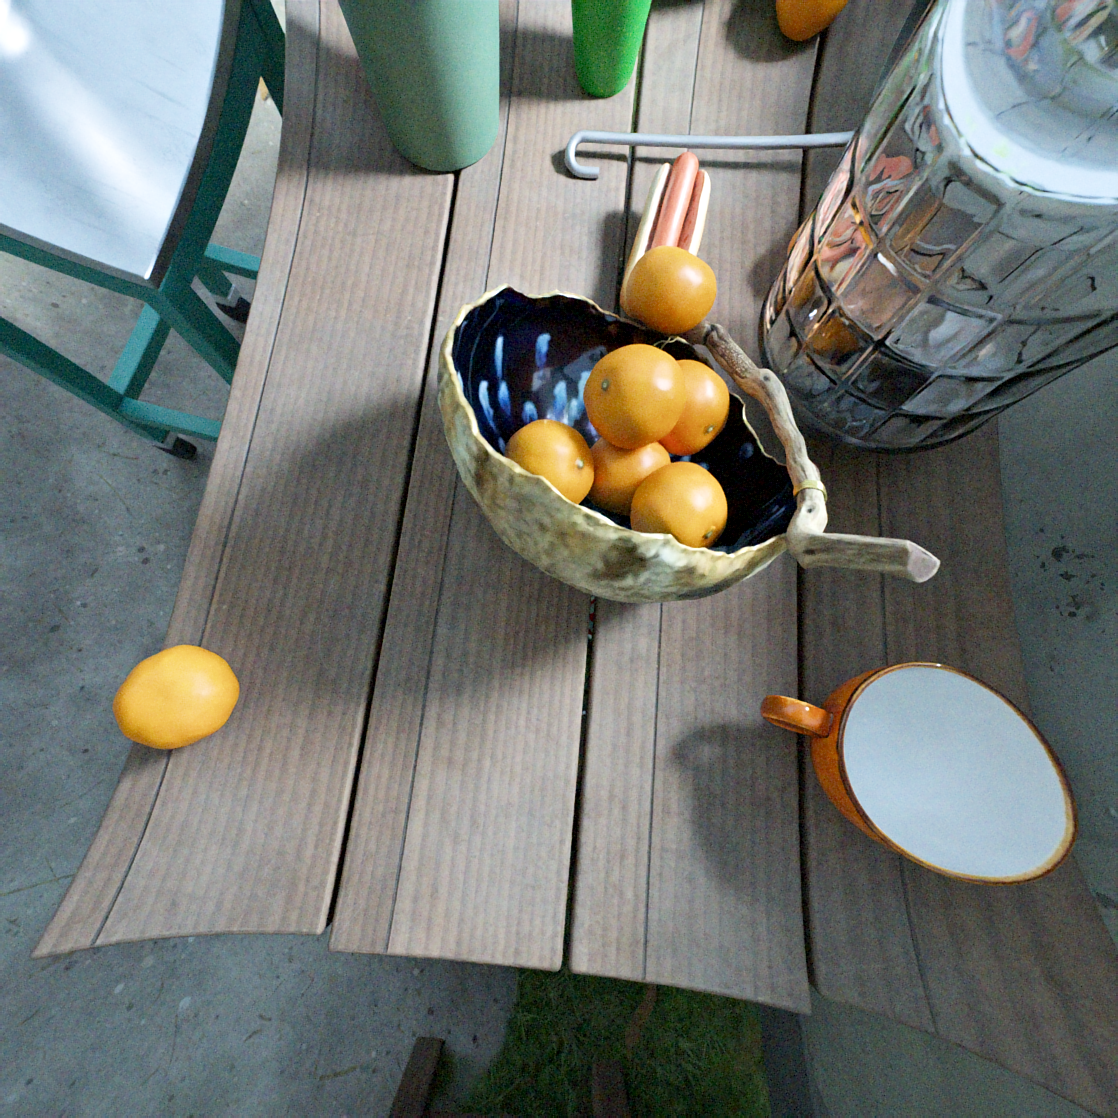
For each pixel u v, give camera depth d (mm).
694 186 464
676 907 373
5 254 1352
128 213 624
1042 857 320
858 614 420
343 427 449
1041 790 335
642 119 523
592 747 395
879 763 388
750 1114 1004
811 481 319
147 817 383
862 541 244
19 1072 1024
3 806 1097
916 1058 676
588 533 265
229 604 415
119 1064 1018
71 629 1167
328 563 424
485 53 442
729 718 401
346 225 493
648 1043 1016
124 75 655
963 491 444
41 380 1290
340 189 501
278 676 404
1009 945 375
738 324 476
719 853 381
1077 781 491
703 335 411
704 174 455
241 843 379
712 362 467
